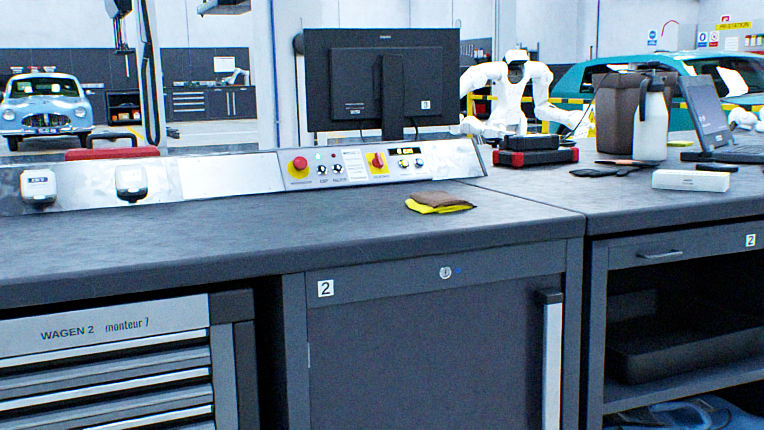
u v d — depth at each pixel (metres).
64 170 1.855
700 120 2.475
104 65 20.718
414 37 2.484
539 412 1.690
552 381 1.637
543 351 1.623
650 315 2.378
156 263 1.289
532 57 17.988
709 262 2.532
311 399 1.467
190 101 21.125
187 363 1.359
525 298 1.622
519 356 1.642
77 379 1.290
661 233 1.743
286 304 1.400
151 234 1.517
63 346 1.270
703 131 2.466
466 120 4.114
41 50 20.071
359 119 2.443
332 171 2.075
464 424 1.616
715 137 2.534
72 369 1.288
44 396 1.271
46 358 1.261
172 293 1.366
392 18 23.712
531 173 2.270
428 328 1.541
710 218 1.756
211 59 21.779
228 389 1.402
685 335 2.203
